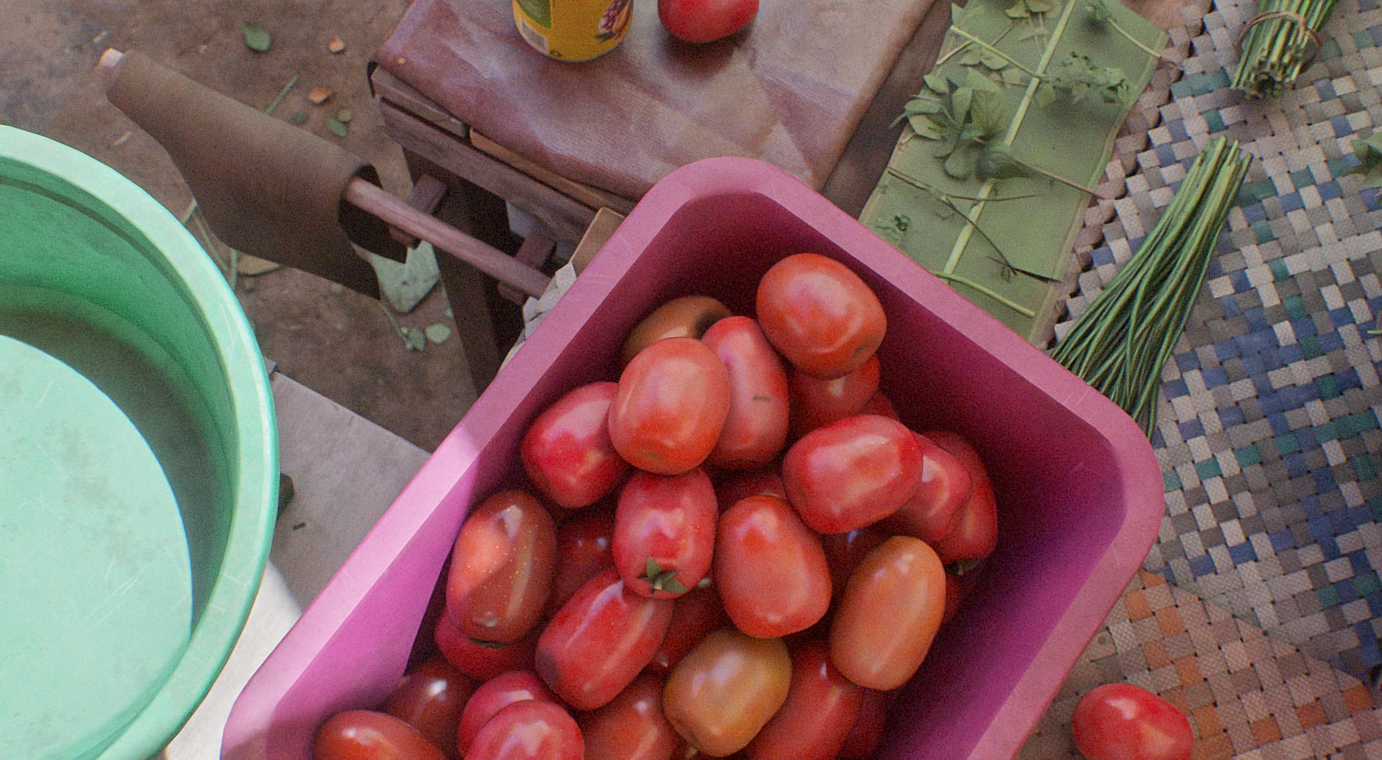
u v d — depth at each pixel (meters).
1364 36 0.994
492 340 1.413
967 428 0.770
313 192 1.027
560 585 0.719
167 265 0.629
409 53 0.951
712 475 0.734
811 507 0.667
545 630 0.698
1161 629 0.864
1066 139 0.961
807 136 0.952
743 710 0.680
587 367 0.733
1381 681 0.885
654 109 0.951
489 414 0.687
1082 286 0.938
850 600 0.687
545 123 0.944
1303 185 0.964
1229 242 0.950
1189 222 0.937
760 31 0.969
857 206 0.944
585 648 0.682
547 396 0.709
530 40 0.950
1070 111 0.966
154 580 0.705
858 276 0.724
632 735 0.701
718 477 0.740
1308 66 0.953
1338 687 0.861
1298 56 0.929
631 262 0.709
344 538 0.912
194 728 0.878
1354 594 0.896
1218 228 0.936
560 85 0.951
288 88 1.802
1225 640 0.864
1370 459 0.919
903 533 0.715
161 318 0.692
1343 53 0.990
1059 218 0.948
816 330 0.691
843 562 0.730
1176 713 0.808
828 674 0.710
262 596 0.900
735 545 0.672
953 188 0.948
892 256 0.717
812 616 0.675
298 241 1.119
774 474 0.733
